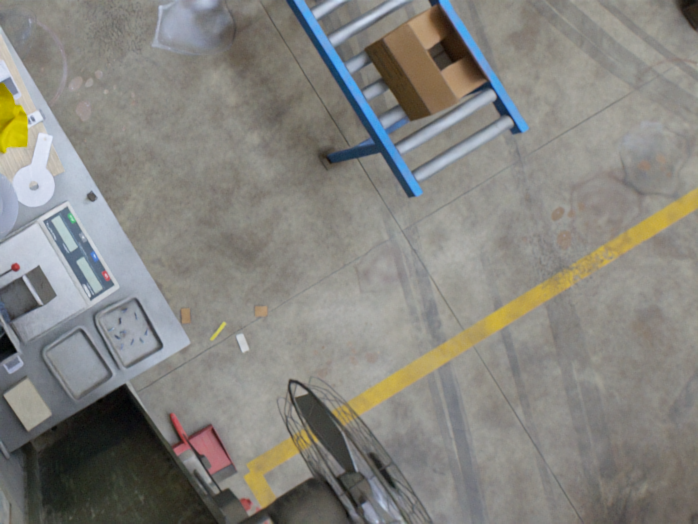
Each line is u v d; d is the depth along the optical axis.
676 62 3.962
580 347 3.888
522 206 3.922
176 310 3.891
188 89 3.947
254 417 3.866
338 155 3.774
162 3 3.969
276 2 3.971
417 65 3.106
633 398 3.876
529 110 3.947
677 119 3.947
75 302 2.965
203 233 3.911
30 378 3.061
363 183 3.926
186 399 3.869
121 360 3.060
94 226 3.092
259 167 3.928
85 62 3.952
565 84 3.954
